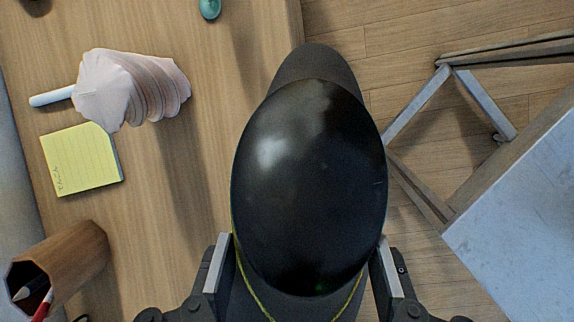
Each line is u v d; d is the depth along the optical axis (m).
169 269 0.482
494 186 0.489
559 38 0.614
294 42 0.477
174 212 0.464
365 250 0.147
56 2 0.430
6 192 0.450
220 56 0.417
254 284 0.165
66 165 0.462
